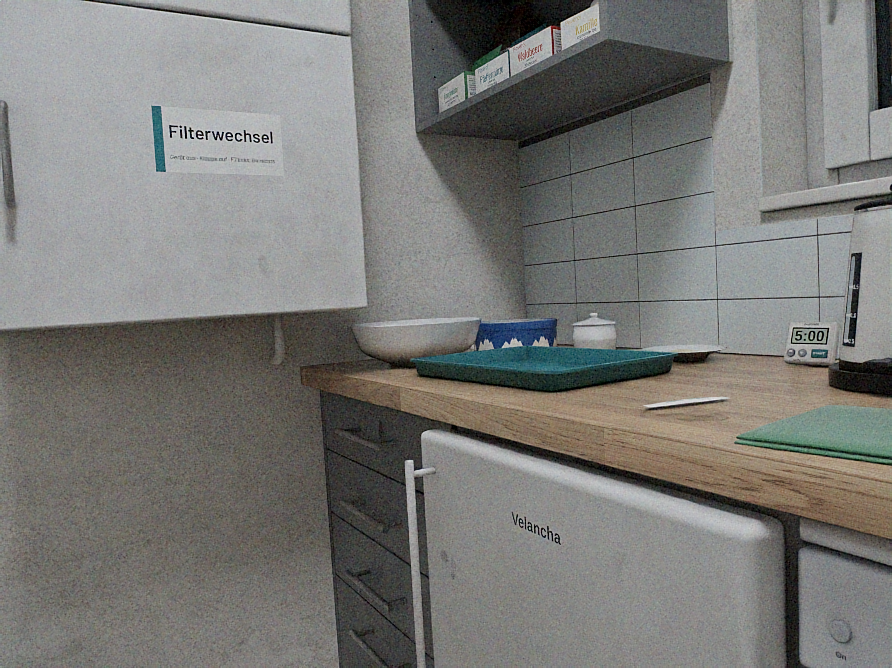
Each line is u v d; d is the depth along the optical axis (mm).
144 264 1053
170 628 1394
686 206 1338
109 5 1018
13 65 959
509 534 817
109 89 1021
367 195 1583
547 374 925
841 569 512
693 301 1343
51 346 1275
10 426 1245
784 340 1181
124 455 1343
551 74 1240
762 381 923
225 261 1114
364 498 1359
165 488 1382
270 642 1498
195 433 1409
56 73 986
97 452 1319
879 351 781
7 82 956
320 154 1188
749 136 1213
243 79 1119
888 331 774
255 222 1136
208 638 1432
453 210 1698
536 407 820
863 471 479
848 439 547
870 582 494
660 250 1404
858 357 806
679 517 590
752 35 1190
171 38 1062
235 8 1109
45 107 980
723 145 1260
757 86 1191
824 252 1107
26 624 1265
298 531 1524
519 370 962
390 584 1284
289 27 1162
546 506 750
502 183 1768
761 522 548
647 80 1307
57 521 1287
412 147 1637
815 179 1249
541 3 1617
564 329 1685
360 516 1266
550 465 761
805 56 1244
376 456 1291
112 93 1023
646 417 721
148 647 1373
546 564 758
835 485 487
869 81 1138
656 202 1404
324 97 1189
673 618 603
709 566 564
